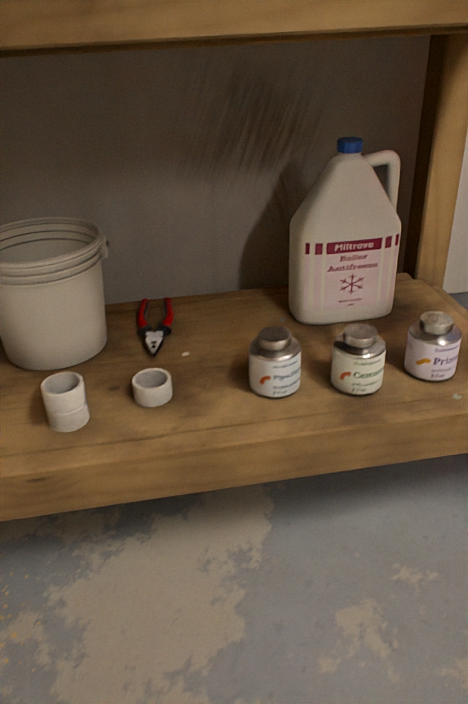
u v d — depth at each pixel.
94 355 1.020
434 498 0.998
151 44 0.570
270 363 0.869
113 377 0.966
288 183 1.207
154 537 0.948
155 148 1.131
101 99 1.074
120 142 1.115
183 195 1.184
